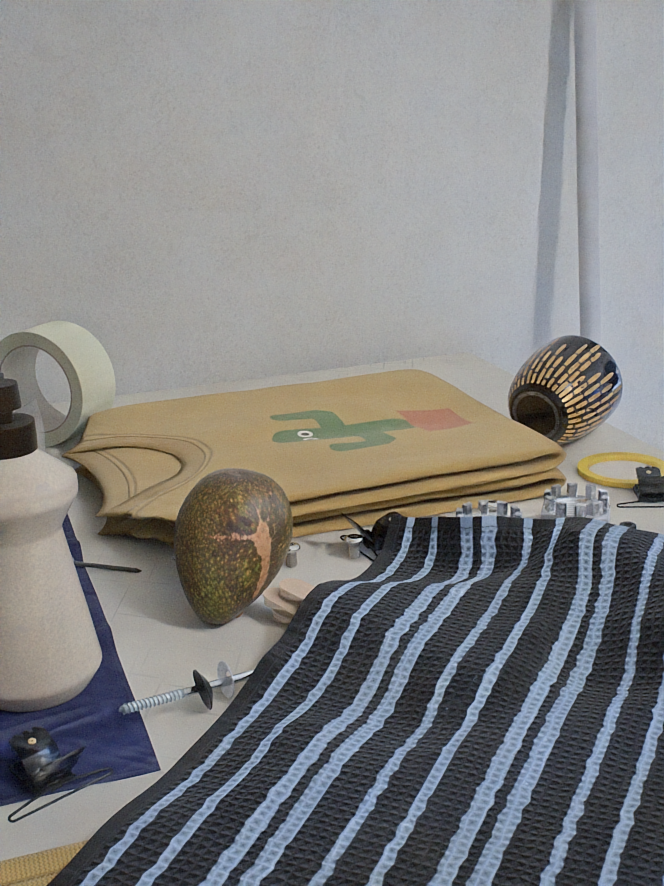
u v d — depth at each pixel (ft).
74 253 3.902
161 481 2.925
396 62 4.079
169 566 2.678
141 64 3.803
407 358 4.417
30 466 2.015
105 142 3.835
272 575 2.402
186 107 3.888
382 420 3.324
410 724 2.011
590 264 4.297
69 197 3.846
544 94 4.296
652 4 4.336
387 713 2.048
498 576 2.484
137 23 3.764
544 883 1.608
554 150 4.373
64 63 3.726
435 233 4.310
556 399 3.219
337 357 4.321
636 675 2.112
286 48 3.941
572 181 4.434
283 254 4.141
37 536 2.031
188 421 3.351
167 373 4.125
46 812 1.833
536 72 4.261
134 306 4.019
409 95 4.128
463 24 4.120
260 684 2.123
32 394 3.627
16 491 1.978
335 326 4.284
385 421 3.319
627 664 2.140
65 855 1.704
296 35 3.940
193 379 4.163
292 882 1.626
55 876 1.652
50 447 3.507
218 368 4.182
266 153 4.019
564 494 3.017
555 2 4.210
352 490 2.793
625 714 1.984
